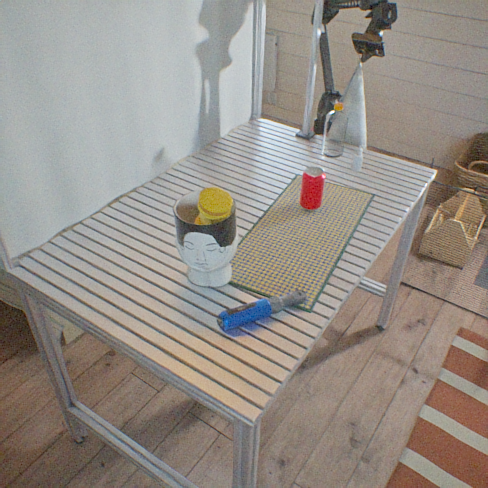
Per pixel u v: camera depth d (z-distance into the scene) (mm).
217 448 1683
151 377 1907
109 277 1191
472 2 2746
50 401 1810
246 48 1759
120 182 1463
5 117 1071
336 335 2106
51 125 1179
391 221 1428
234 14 1637
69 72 1167
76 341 2039
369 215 1439
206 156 1699
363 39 1647
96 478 1589
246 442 968
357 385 1906
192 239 1050
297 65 3570
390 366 1984
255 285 1179
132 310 1106
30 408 1784
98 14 1178
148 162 1522
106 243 1297
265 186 1551
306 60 3509
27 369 1919
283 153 1742
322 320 1099
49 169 1229
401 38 3062
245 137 1826
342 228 1377
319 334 1085
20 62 1059
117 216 1397
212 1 1512
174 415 1778
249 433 942
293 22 3420
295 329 1086
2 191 1139
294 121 3831
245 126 1911
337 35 3286
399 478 1610
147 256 1271
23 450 1657
